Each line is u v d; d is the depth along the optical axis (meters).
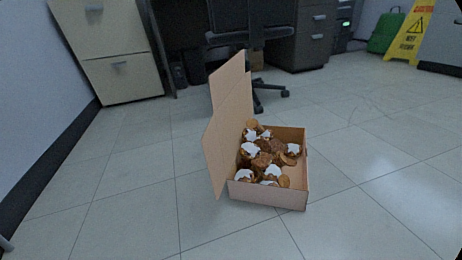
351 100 1.192
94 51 1.279
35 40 0.986
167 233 0.571
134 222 0.614
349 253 0.476
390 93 1.219
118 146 1.010
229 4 0.837
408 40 1.658
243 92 0.740
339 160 0.756
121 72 1.387
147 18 1.788
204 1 1.758
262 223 0.566
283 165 0.753
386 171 0.684
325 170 0.718
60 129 0.989
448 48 1.282
